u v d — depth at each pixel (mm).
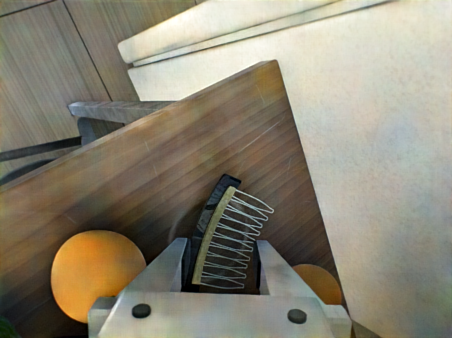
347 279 558
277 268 187
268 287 166
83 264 172
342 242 519
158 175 230
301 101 440
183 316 112
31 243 198
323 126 431
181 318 111
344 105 389
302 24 394
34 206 196
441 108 305
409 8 285
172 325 108
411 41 297
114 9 892
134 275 182
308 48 389
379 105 353
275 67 263
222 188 246
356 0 331
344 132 408
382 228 437
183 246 215
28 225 196
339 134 416
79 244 180
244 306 119
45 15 818
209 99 240
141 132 220
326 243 328
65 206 204
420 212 378
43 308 207
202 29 535
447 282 397
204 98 238
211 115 243
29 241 197
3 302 196
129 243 194
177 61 651
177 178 238
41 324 208
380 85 341
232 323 109
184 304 119
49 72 842
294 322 110
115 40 906
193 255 248
